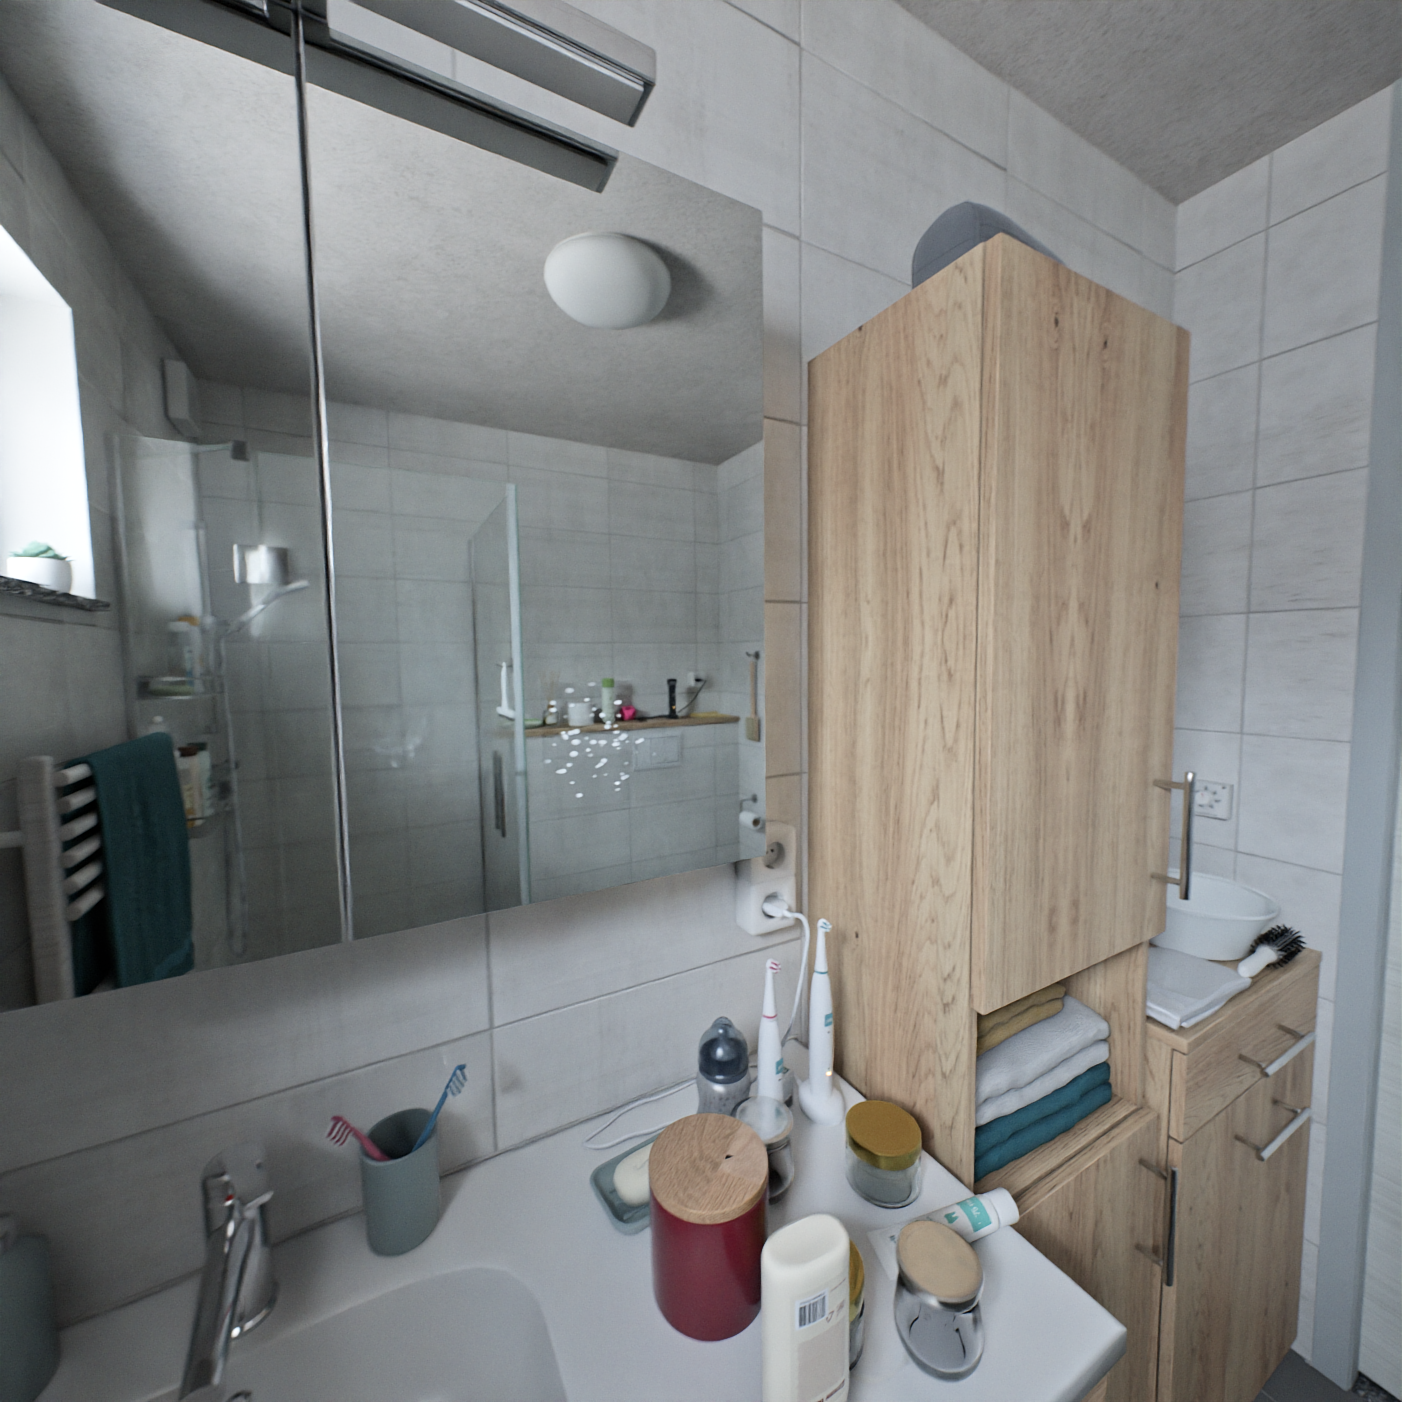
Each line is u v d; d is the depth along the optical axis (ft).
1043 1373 1.584
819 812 2.888
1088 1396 1.692
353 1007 2.048
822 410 2.741
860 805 2.641
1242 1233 3.416
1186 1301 3.101
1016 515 2.075
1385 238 3.460
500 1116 2.313
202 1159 1.868
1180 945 3.748
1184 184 4.137
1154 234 4.205
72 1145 1.719
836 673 2.738
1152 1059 3.074
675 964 2.653
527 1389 1.754
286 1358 1.703
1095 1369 1.623
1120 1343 1.684
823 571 2.784
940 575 2.220
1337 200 3.630
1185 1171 3.011
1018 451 2.061
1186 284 4.304
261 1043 1.926
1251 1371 3.603
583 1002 2.459
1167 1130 3.033
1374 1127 3.772
